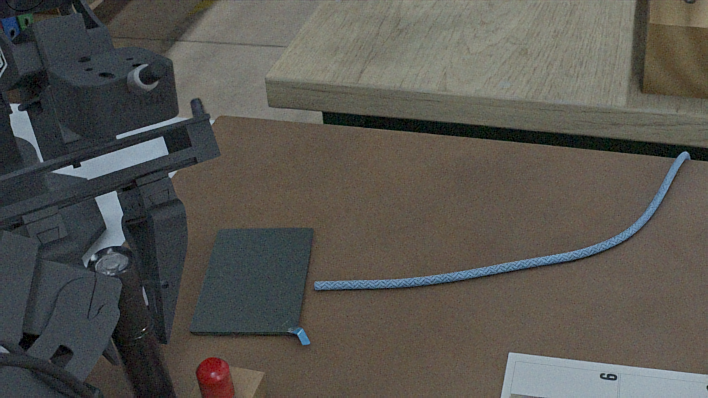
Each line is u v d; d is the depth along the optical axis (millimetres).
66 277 398
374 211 669
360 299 595
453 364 542
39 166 442
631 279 586
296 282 608
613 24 919
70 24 456
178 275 494
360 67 887
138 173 485
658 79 794
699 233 616
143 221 522
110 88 383
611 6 952
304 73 887
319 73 884
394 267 617
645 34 896
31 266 378
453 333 563
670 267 592
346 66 891
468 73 860
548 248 619
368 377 540
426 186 688
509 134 897
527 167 696
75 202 468
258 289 605
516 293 586
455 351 550
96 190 475
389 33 940
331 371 546
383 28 951
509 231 637
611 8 948
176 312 599
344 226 657
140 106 395
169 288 493
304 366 551
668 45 772
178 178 725
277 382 543
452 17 959
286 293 600
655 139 800
